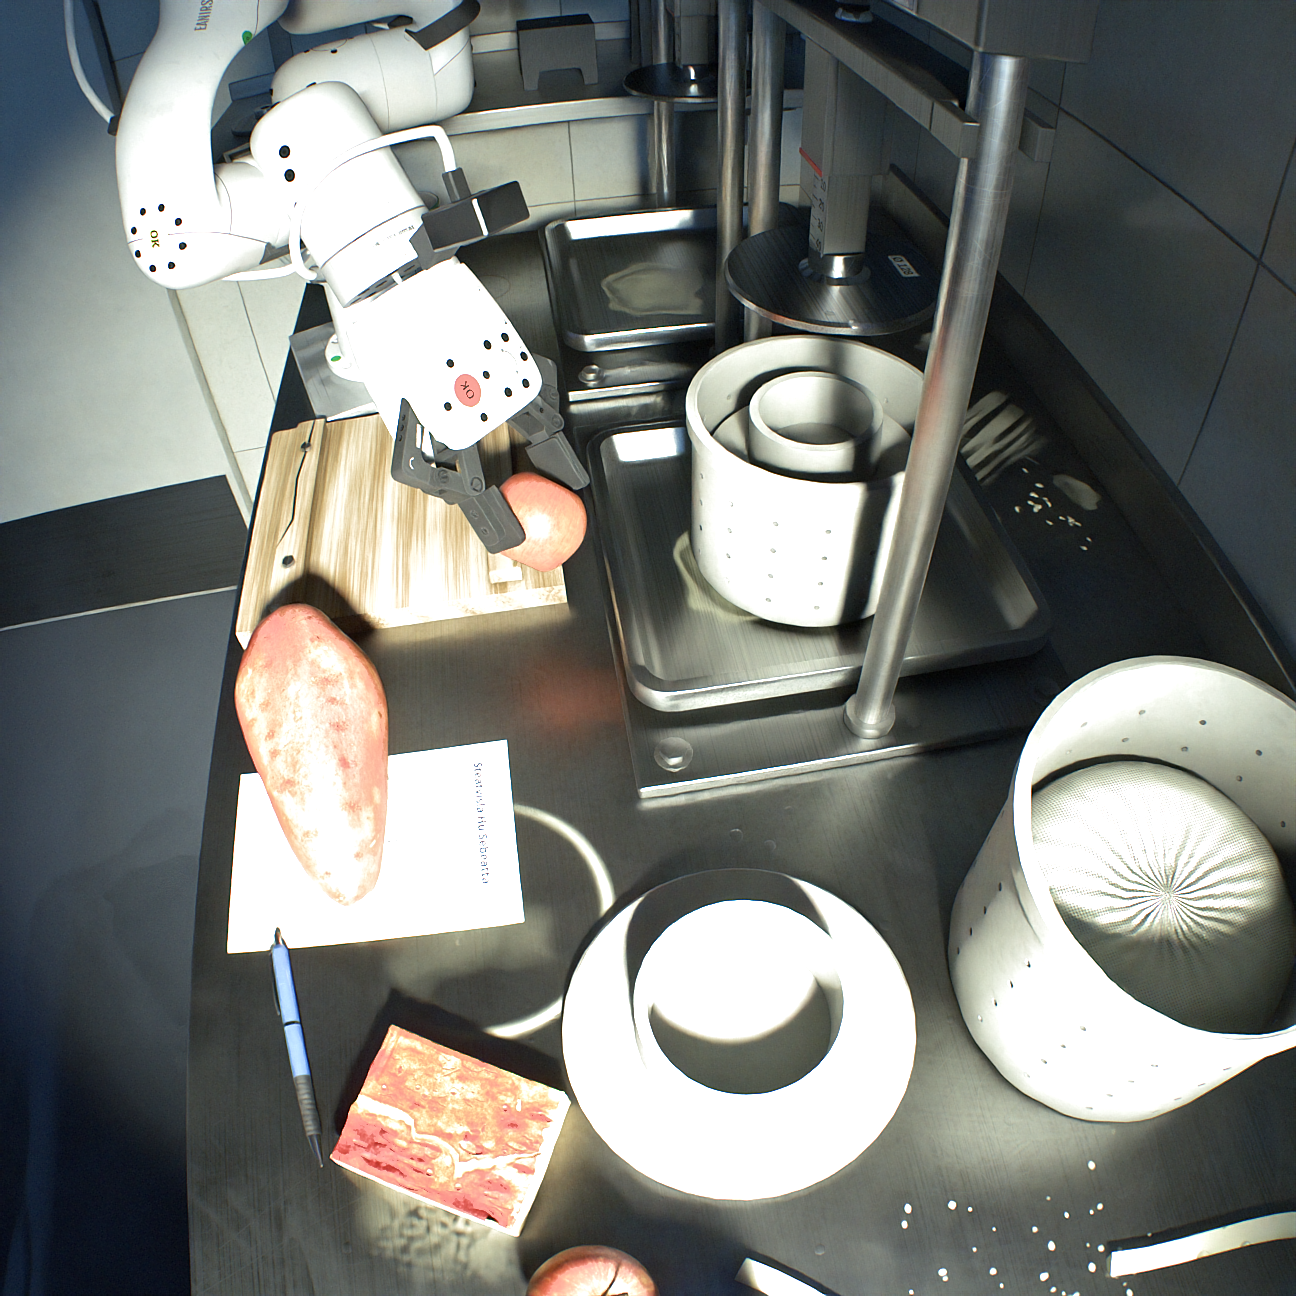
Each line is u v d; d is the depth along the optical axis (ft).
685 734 1.919
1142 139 1.954
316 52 2.108
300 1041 1.524
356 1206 1.353
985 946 1.412
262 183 1.674
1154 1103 1.265
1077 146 2.256
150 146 1.437
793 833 1.806
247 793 1.891
